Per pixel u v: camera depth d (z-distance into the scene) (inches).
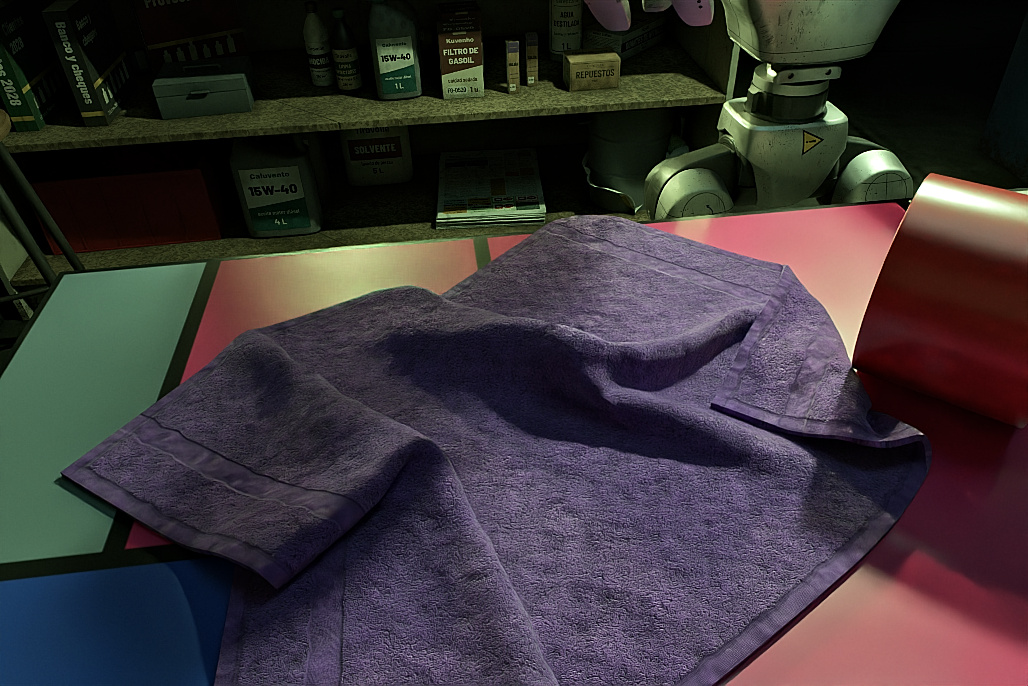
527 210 78.77
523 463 18.45
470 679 14.17
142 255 76.82
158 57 75.64
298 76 77.41
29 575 16.56
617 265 25.17
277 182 74.88
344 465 17.90
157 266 26.31
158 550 16.97
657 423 18.68
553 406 19.92
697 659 14.43
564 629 14.99
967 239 16.94
